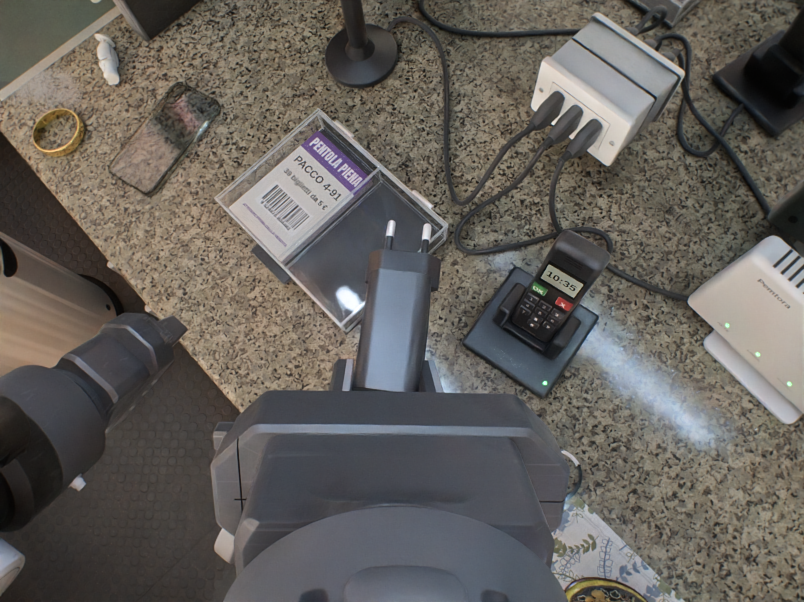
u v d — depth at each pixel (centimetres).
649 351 62.6
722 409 60.2
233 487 18.8
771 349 54.9
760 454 58.6
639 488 58.8
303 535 12.2
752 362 59.0
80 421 37.6
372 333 24.6
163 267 70.8
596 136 59.1
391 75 75.8
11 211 172.0
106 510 144.1
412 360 24.2
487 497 15.5
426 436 18.1
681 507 57.9
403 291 25.2
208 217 72.3
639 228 66.7
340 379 23.9
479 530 12.2
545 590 11.8
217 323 68.1
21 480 33.3
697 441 59.5
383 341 24.5
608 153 60.7
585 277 49.7
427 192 70.5
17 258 120.4
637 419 60.7
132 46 81.2
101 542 142.0
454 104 73.7
